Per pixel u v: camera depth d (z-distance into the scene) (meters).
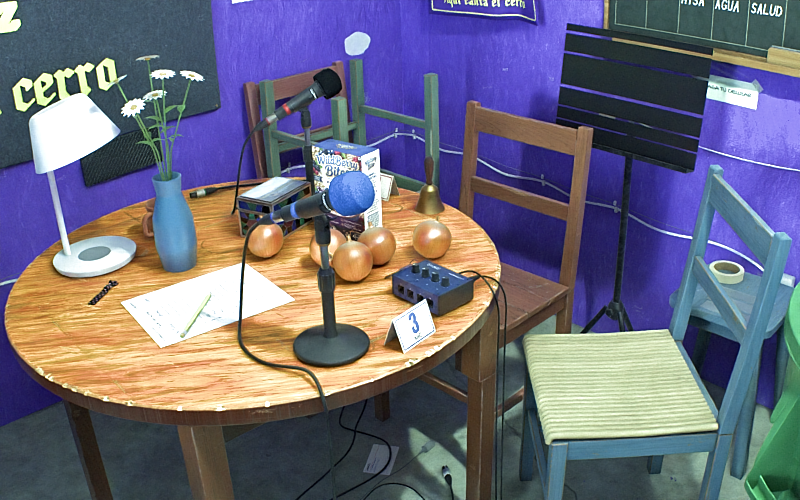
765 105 2.124
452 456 2.298
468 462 1.941
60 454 2.332
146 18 2.368
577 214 2.160
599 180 2.644
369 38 3.013
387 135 3.228
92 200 2.460
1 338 2.376
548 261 2.929
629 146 2.198
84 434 1.947
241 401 1.286
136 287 1.653
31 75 2.180
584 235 2.766
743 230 1.627
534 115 2.760
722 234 2.360
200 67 2.549
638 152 2.181
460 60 2.930
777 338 2.210
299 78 2.784
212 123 2.673
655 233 2.544
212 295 1.609
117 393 1.311
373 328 1.478
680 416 1.692
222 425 1.288
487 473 1.944
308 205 1.300
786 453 1.223
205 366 1.380
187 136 2.624
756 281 2.211
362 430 2.421
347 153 1.735
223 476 1.367
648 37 2.085
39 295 1.633
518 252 3.027
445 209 1.964
